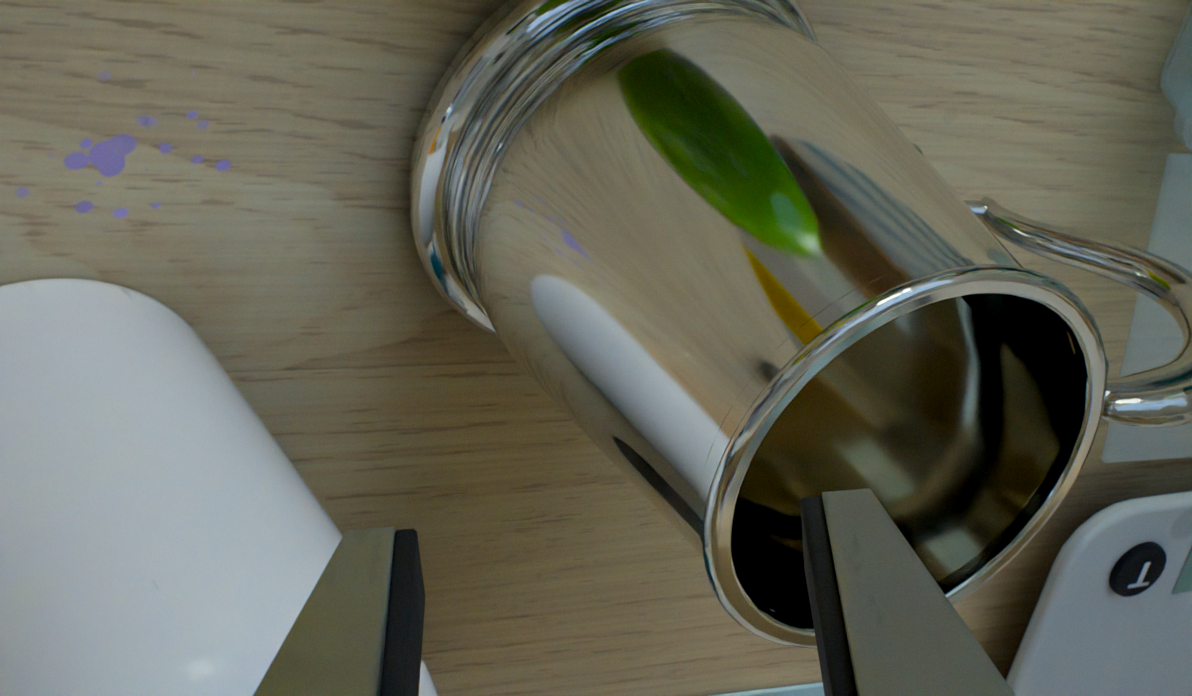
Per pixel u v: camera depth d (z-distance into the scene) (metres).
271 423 0.606
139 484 0.502
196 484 0.506
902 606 0.234
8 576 0.490
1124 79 0.678
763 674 0.744
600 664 0.708
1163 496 0.762
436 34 0.568
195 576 0.484
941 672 0.224
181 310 0.576
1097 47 0.667
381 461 0.629
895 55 0.635
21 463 0.508
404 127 0.577
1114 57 0.672
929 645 0.228
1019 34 0.651
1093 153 0.688
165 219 0.561
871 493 0.252
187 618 0.476
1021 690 0.775
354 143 0.573
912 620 0.231
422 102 0.576
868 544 0.243
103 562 0.486
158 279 0.569
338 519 0.633
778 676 0.747
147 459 0.509
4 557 0.493
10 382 0.525
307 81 0.558
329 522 0.528
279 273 0.583
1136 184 0.703
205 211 0.565
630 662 0.713
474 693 0.691
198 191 0.561
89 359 0.532
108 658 0.472
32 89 0.528
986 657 0.225
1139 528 0.758
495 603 0.675
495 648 0.685
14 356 0.531
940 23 0.636
